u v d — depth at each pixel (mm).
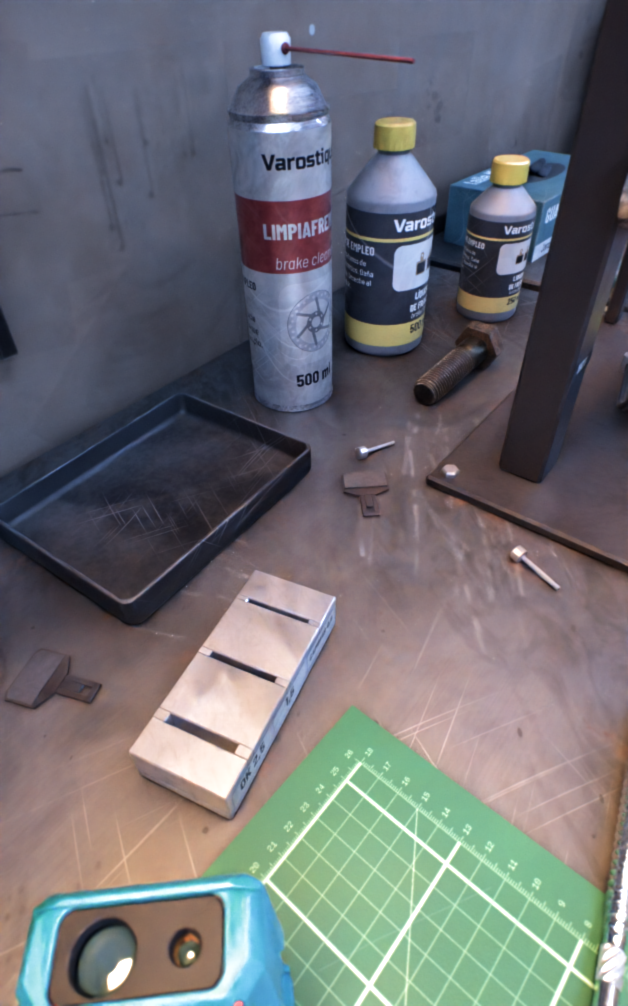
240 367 538
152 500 401
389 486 411
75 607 341
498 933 219
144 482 415
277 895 230
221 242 521
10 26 337
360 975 211
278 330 436
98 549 368
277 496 397
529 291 642
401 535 376
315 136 361
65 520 389
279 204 378
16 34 341
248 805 258
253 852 241
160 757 251
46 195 390
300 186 373
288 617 303
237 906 126
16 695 297
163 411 461
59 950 121
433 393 469
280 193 374
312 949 217
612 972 202
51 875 240
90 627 330
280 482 393
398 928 221
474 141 789
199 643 320
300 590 316
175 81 428
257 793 262
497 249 539
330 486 413
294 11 483
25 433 448
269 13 466
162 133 436
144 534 377
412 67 628
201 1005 115
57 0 350
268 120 349
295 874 235
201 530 378
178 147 451
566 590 340
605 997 197
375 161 461
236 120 360
